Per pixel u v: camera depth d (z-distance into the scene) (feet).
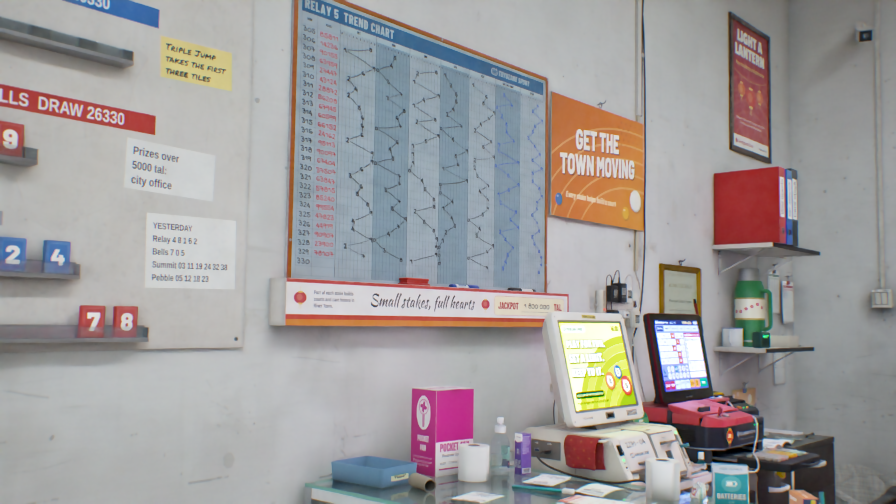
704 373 9.583
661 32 11.280
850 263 13.854
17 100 5.079
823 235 14.159
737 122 12.948
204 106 6.020
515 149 8.730
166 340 5.725
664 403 8.773
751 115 13.359
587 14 9.927
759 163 13.576
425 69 7.761
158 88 5.762
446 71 7.977
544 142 9.122
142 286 5.614
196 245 5.922
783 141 14.383
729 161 12.727
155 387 5.685
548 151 9.220
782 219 11.680
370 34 7.262
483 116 8.364
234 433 6.124
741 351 11.773
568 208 9.363
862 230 13.771
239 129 6.229
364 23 7.215
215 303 6.017
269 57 6.496
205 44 6.049
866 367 13.594
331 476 6.774
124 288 5.521
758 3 13.802
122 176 5.544
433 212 7.760
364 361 7.088
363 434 7.046
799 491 4.827
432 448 6.804
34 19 5.176
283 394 6.458
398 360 7.385
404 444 7.397
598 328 7.757
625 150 10.342
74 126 5.325
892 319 13.397
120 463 5.485
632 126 10.494
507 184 8.606
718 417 8.479
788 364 14.123
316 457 6.670
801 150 14.491
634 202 10.453
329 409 6.787
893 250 13.455
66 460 5.233
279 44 6.572
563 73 9.501
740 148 12.941
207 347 5.955
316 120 6.777
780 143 14.279
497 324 8.115
